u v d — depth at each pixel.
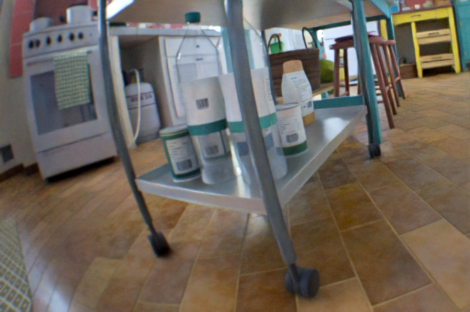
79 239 0.368
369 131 0.929
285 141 0.541
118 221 0.524
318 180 0.793
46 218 0.362
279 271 0.402
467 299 0.291
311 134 0.714
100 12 0.360
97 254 0.345
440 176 0.701
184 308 0.282
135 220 0.547
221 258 0.433
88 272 0.262
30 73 0.606
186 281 0.351
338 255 0.440
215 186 0.421
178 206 0.654
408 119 1.385
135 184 0.405
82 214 0.506
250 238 0.507
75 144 0.868
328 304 0.322
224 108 0.448
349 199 0.653
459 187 0.622
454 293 0.309
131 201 0.664
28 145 0.723
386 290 0.341
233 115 0.398
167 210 0.625
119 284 0.281
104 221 0.505
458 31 3.269
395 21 3.301
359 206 0.612
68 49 0.869
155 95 1.824
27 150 0.699
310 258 0.437
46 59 0.701
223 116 0.440
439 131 1.100
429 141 0.998
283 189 0.354
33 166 0.732
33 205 0.373
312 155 0.543
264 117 0.414
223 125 0.438
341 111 0.949
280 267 0.414
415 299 0.313
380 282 0.360
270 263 0.425
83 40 0.958
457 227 0.468
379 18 2.091
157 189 0.386
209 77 0.420
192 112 0.410
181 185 0.428
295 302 0.328
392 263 0.402
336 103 1.082
